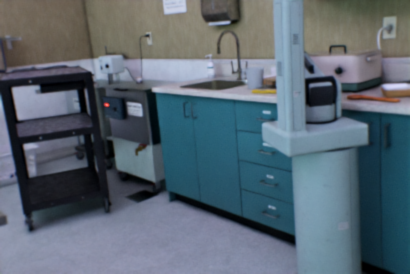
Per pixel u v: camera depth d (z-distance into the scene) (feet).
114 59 13.560
